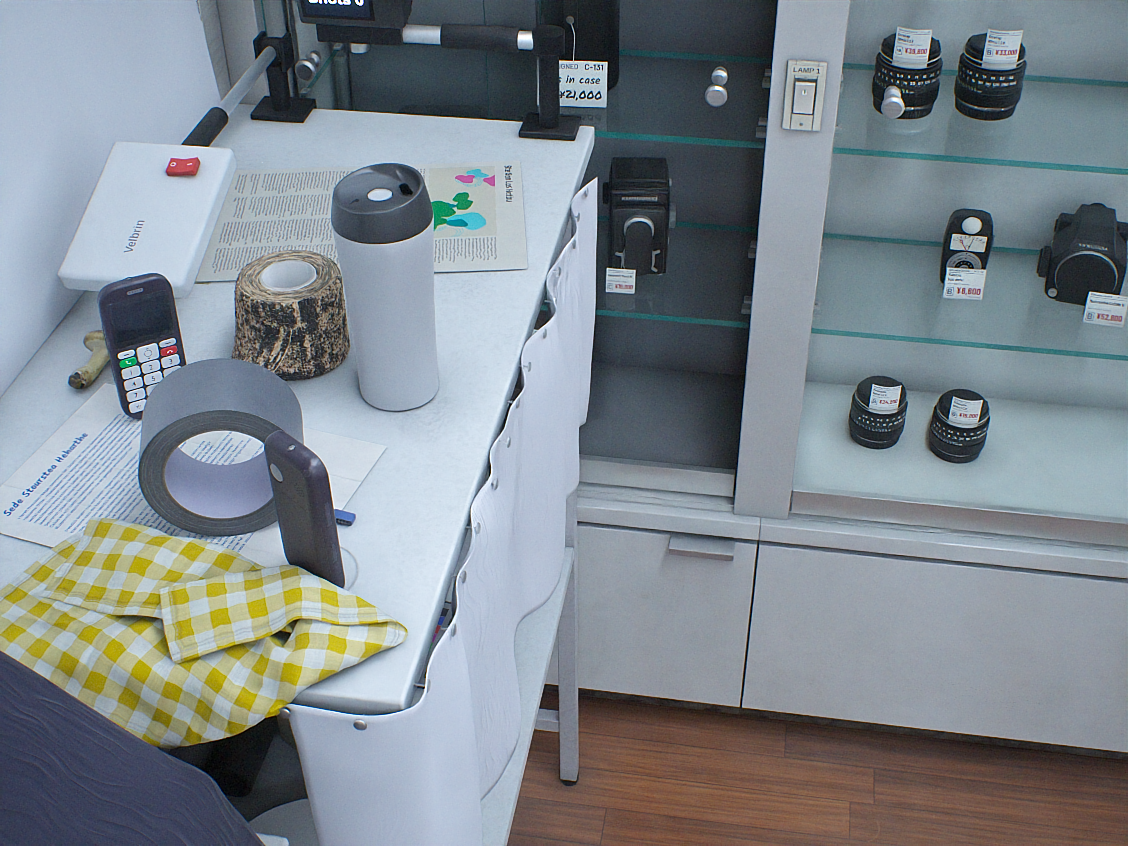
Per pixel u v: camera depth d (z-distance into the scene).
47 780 0.802
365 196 1.004
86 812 0.808
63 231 1.194
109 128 1.264
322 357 1.120
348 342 1.151
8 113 1.107
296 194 1.364
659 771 2.136
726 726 2.203
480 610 1.060
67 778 0.811
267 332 1.092
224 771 1.475
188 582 0.921
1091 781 2.110
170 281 1.115
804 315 1.698
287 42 1.453
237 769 1.475
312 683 0.863
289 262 1.125
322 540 0.891
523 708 1.594
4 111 1.101
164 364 1.065
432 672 0.906
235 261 1.268
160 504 0.950
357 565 0.957
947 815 2.066
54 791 0.802
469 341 1.166
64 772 0.812
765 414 1.801
